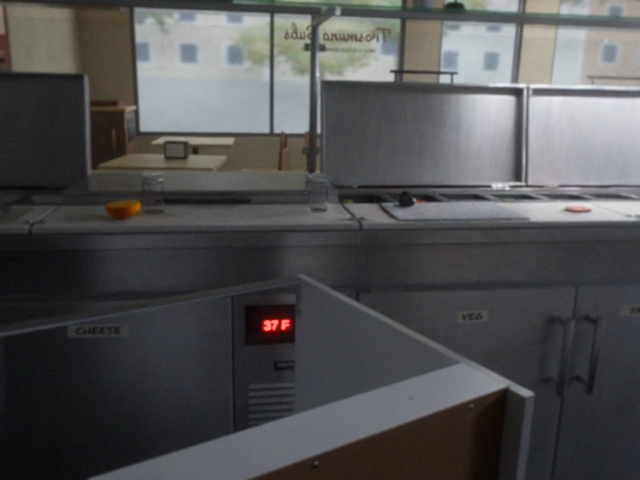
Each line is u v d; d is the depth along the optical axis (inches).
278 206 60.84
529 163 80.75
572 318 57.51
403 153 79.50
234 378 55.98
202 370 55.10
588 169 83.76
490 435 28.86
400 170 79.60
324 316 42.65
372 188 77.70
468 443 28.04
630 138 84.42
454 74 79.38
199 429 56.52
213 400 56.01
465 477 28.49
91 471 55.89
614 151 84.18
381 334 37.03
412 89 79.09
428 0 70.00
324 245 53.64
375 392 27.98
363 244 54.17
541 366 60.61
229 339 54.76
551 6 265.47
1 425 53.46
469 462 28.41
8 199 70.14
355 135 78.34
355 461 24.18
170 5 64.00
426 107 79.55
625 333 61.18
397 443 25.33
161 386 54.88
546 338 59.89
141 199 60.14
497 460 29.64
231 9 65.04
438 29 260.38
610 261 60.83
